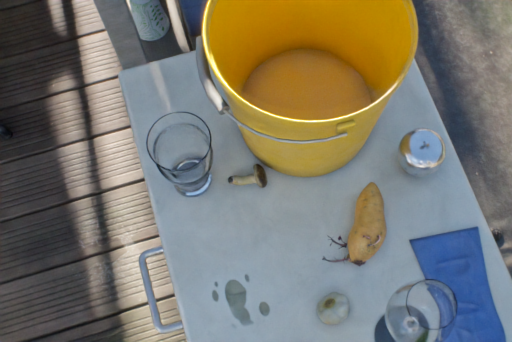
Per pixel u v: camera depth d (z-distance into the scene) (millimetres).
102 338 1480
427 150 973
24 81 1707
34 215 1582
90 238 1560
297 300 970
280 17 1002
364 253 956
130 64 1293
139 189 1601
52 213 1583
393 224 1008
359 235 955
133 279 1525
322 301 947
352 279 980
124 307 1503
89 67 1719
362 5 946
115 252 1548
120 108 1677
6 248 1554
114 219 1576
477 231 995
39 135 1654
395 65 914
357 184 1031
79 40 1747
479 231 1003
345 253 993
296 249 996
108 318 1495
